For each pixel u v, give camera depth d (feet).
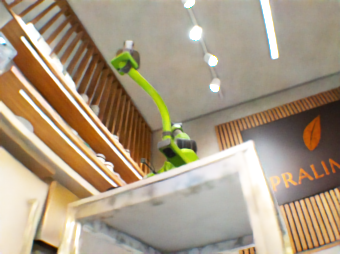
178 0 7.290
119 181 5.787
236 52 8.638
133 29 7.996
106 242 2.462
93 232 2.094
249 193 1.264
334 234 5.481
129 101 10.053
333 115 7.784
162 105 2.440
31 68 4.532
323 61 8.739
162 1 7.311
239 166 1.407
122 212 1.775
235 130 9.495
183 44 8.434
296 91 9.473
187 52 8.664
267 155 8.016
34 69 4.554
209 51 8.629
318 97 8.646
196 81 9.579
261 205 1.205
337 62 8.724
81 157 5.024
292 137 8.021
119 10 7.490
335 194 6.169
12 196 1.576
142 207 1.714
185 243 2.652
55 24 7.693
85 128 5.784
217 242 2.669
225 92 9.966
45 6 7.191
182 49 8.577
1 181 1.524
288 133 8.202
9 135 1.721
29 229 1.481
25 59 4.374
